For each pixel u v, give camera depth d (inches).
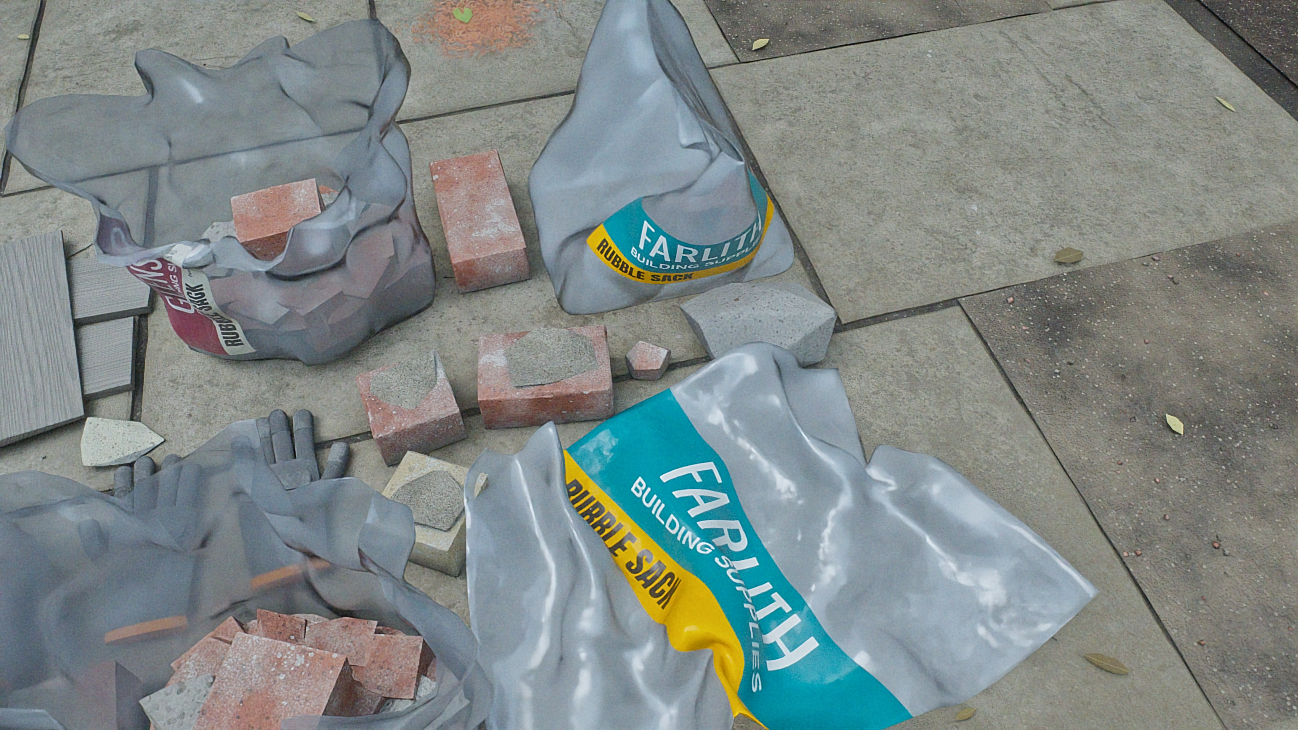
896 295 50.36
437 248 52.65
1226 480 43.30
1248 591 39.96
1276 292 50.39
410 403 42.90
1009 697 37.23
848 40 64.74
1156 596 39.84
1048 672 37.85
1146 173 56.33
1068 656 38.27
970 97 60.81
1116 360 47.75
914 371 47.35
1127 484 43.23
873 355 47.95
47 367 46.42
